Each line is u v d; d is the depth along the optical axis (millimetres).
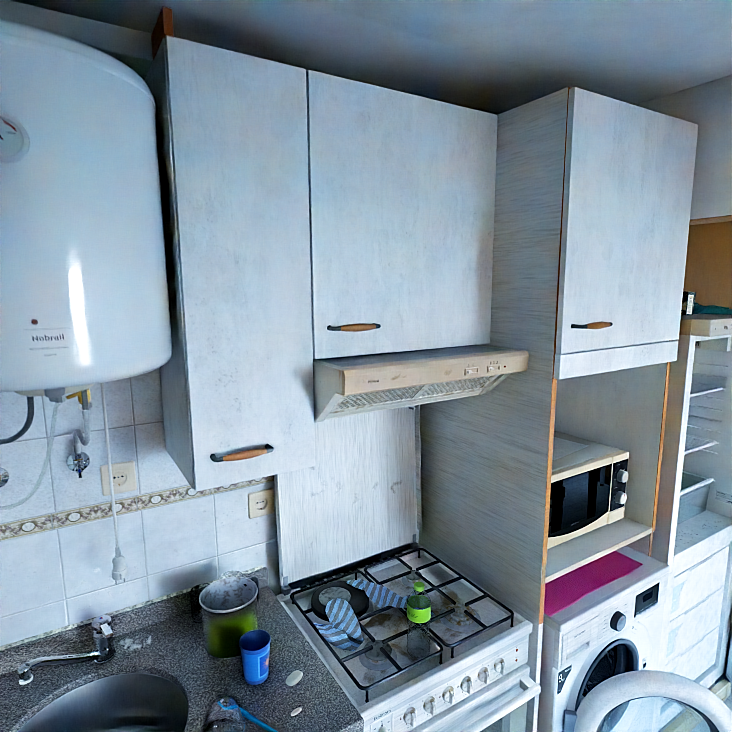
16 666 1255
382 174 1245
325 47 1266
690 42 1253
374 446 1732
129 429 1341
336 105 1156
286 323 1163
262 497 1564
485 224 1447
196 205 1024
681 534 1966
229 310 1089
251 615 1312
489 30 1187
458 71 1414
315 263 1181
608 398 1835
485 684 1393
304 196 1145
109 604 1374
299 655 1299
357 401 1252
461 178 1378
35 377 801
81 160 803
